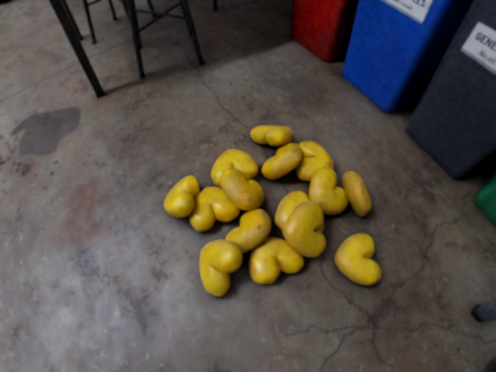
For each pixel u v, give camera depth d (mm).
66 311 631
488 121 626
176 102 1002
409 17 678
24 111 1015
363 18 825
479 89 608
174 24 1314
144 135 923
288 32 1261
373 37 836
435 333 600
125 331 615
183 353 595
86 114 985
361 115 974
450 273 678
